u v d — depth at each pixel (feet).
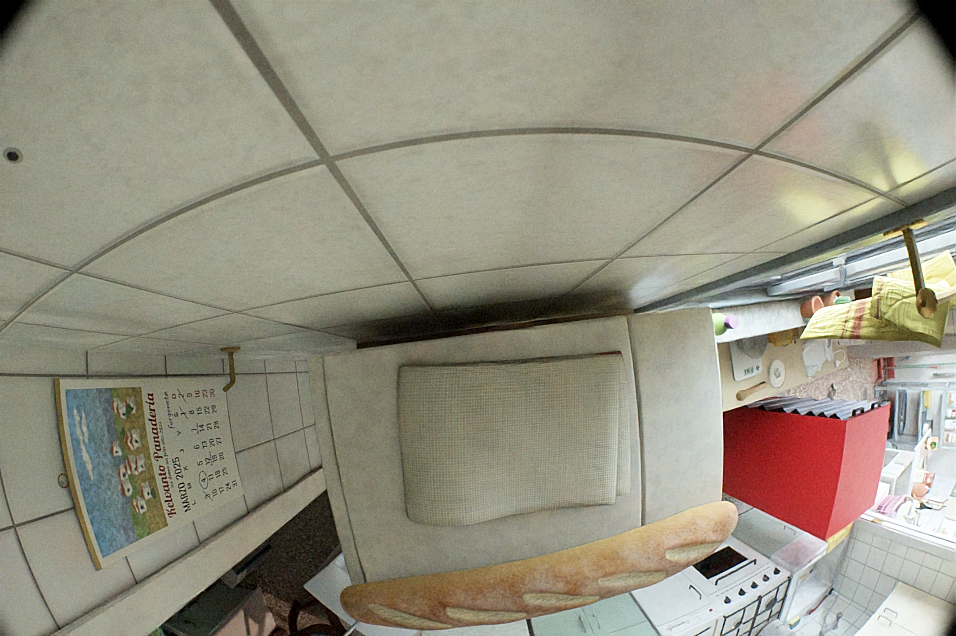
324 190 0.329
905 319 0.437
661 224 0.546
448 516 0.891
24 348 0.442
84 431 0.673
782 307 2.312
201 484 1.301
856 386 6.091
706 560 4.973
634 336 1.035
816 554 3.061
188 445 1.279
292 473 2.338
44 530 0.359
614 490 0.966
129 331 0.681
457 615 0.820
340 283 0.698
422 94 0.215
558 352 1.033
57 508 0.457
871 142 0.170
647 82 0.202
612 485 0.969
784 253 0.778
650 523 0.989
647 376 1.026
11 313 0.250
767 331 2.297
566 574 0.850
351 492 1.004
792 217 0.476
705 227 0.562
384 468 1.010
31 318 0.321
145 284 0.425
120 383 0.911
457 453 0.928
